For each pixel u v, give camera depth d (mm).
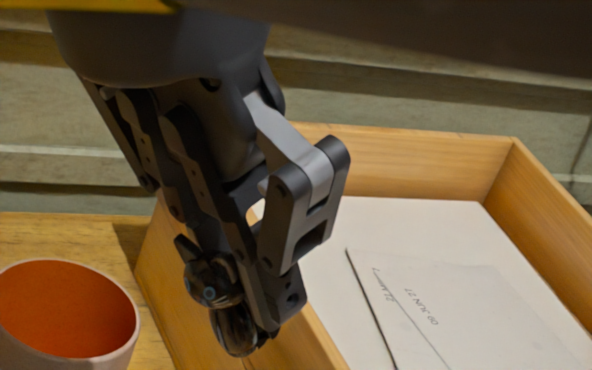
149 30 339
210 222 443
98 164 804
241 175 394
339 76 851
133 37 340
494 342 674
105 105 436
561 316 729
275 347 590
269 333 460
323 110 864
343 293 671
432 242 753
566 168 1016
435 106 907
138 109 394
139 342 702
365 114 883
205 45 346
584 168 1025
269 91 364
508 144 818
